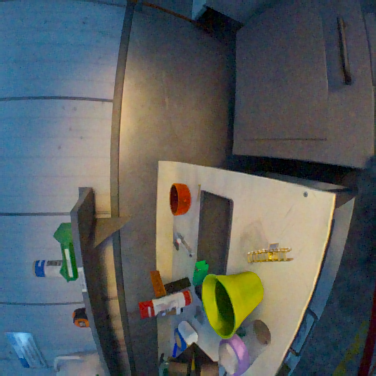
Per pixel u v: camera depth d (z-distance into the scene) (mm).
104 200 643
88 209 508
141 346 833
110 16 518
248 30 569
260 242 323
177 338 740
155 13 603
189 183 633
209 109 818
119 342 757
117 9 524
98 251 655
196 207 583
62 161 539
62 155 535
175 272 782
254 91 572
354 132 274
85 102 548
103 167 624
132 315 776
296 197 249
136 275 758
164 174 737
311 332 247
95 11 483
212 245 483
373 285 493
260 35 508
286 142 470
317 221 212
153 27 614
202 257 536
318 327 754
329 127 336
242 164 983
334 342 626
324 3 269
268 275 297
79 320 390
